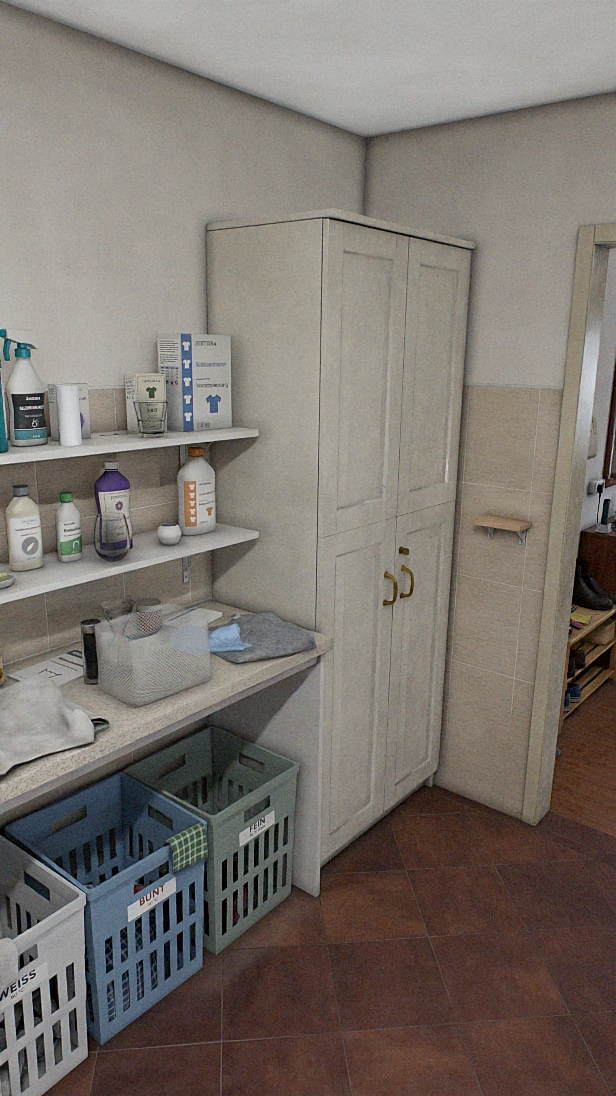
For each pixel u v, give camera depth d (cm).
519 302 248.8
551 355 245.5
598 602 376.0
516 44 187.2
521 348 251.3
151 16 174.6
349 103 234.3
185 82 208.9
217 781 257.2
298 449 216.6
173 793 253.5
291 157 245.2
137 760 238.4
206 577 248.1
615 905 241.6
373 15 172.3
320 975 212.8
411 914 236.3
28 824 204.6
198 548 209.8
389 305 224.6
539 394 250.4
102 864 226.2
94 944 181.7
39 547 185.9
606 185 225.9
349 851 265.5
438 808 291.2
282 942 224.4
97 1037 191.0
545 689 267.8
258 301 215.5
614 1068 186.5
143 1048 189.9
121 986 191.6
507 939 226.9
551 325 243.7
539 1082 182.7
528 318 247.9
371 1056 188.7
